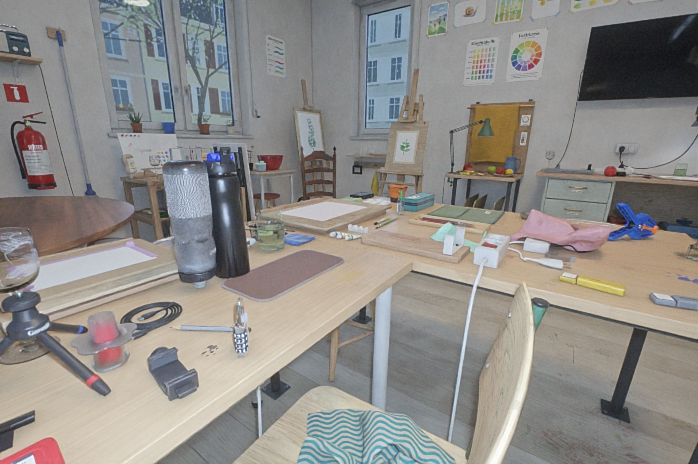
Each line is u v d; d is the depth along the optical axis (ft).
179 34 9.708
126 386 1.245
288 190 14.140
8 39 6.304
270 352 1.462
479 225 3.670
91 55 7.778
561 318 6.379
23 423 1.039
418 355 5.248
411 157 10.196
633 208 8.862
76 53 7.539
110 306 1.845
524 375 0.952
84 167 7.912
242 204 9.957
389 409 4.176
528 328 1.205
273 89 12.523
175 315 1.741
